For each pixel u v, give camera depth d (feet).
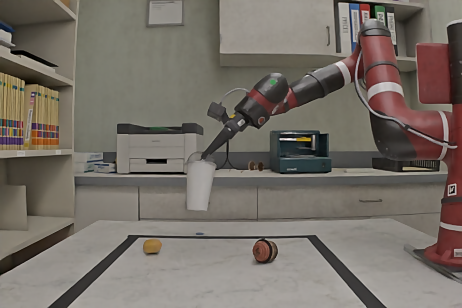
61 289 2.470
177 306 2.286
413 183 5.304
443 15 5.669
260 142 7.195
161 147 5.632
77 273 2.837
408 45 6.983
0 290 2.329
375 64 3.339
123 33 7.198
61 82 4.822
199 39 7.184
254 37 6.088
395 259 3.106
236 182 5.222
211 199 5.337
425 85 2.867
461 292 2.202
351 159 7.112
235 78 7.186
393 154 3.010
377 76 3.276
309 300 2.345
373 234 4.099
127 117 7.215
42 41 5.113
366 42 3.551
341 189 5.316
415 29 6.629
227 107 7.194
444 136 2.828
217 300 2.391
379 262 3.059
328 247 3.646
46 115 4.488
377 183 5.202
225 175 5.497
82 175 5.397
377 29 3.566
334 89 4.118
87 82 7.216
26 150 3.802
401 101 3.109
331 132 7.179
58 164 5.130
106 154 7.159
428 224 5.308
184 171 5.612
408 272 2.736
